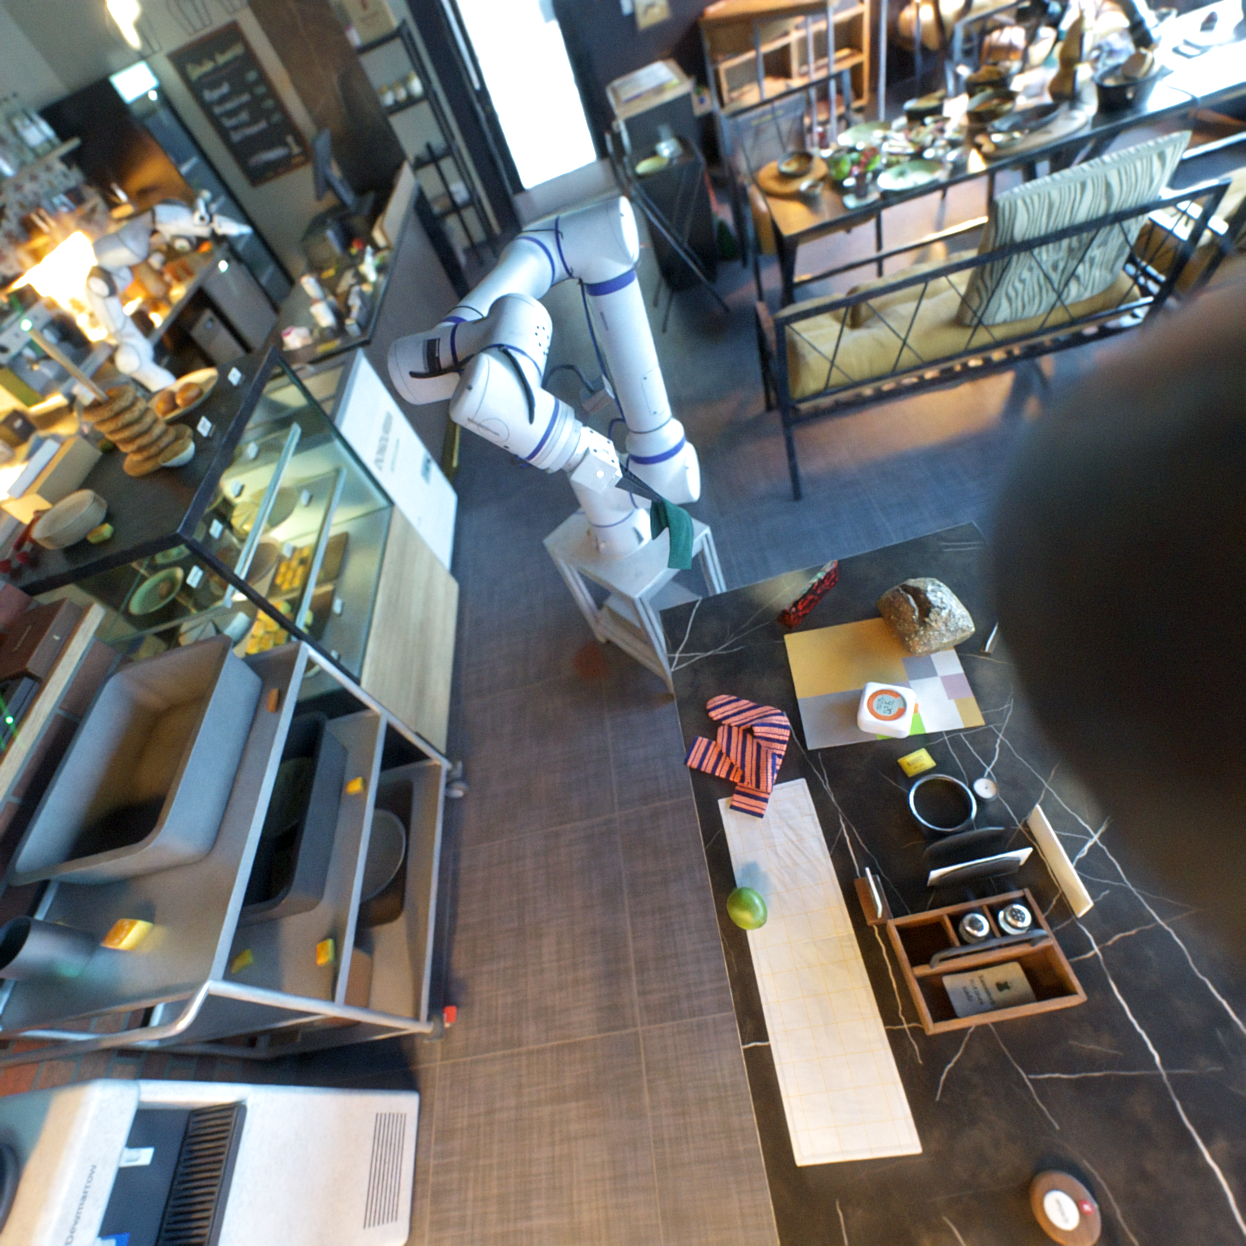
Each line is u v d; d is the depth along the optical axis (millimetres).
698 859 1892
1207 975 862
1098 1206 769
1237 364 145
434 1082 1748
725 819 1185
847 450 2734
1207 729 130
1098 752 150
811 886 1073
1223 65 2264
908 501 2465
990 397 2667
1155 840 138
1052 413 211
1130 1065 833
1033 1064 861
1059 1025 877
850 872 1069
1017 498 196
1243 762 124
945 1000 924
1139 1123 800
